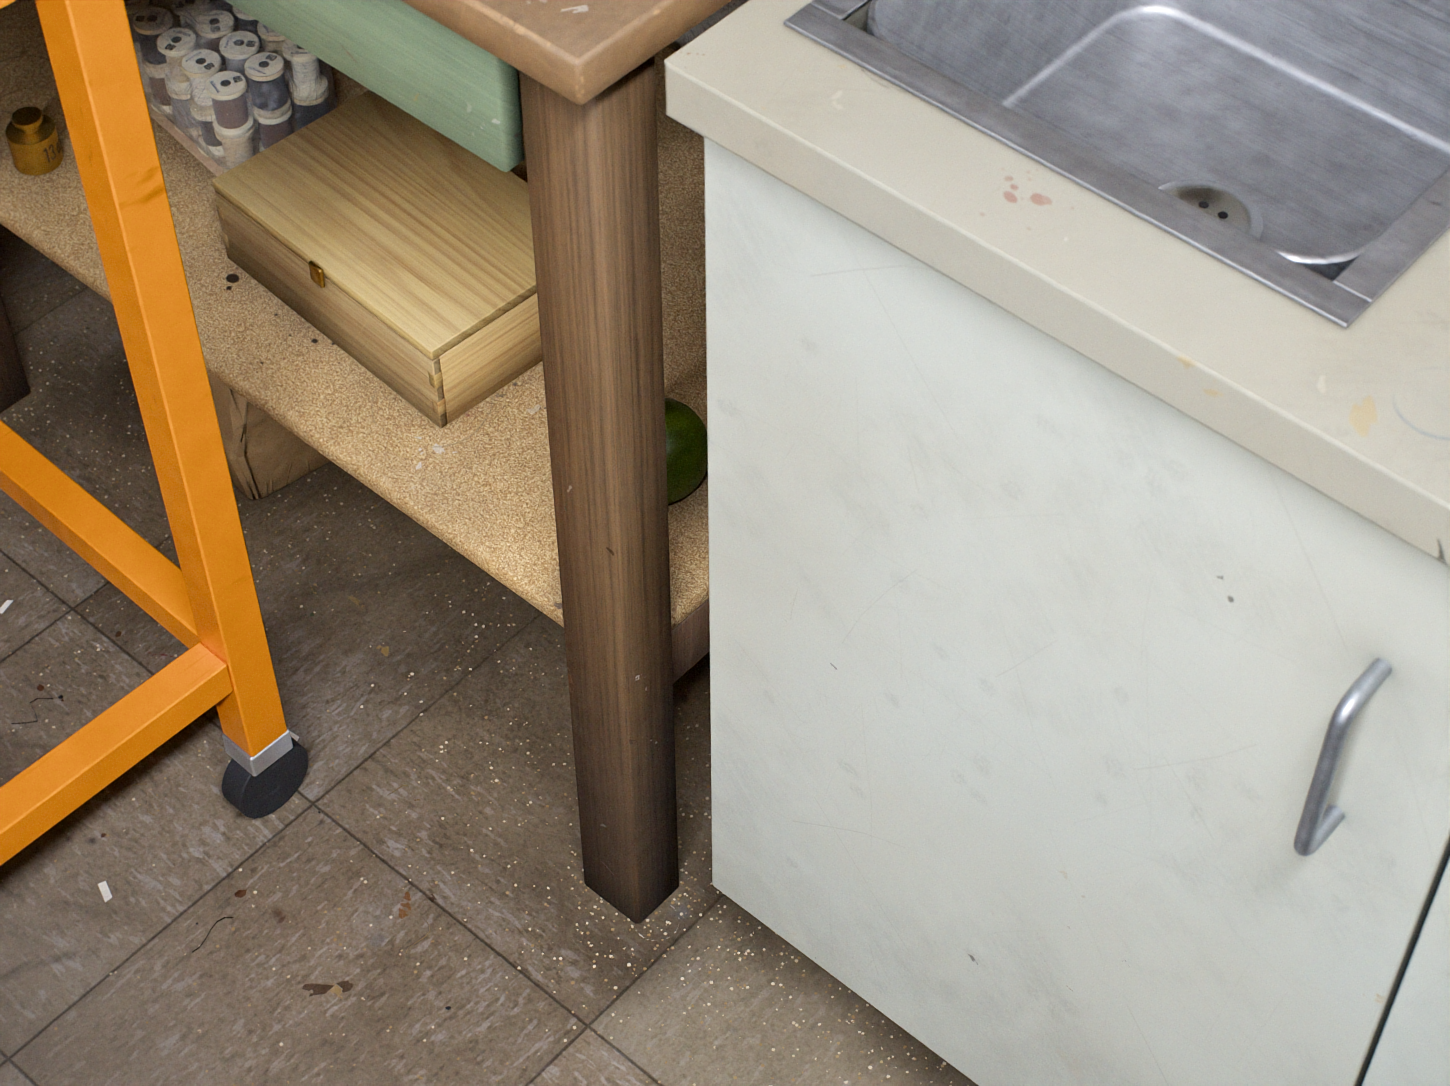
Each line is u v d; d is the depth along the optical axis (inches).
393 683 81.76
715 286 54.08
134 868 77.02
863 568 56.61
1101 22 59.13
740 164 50.88
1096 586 50.95
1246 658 48.95
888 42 49.54
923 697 58.09
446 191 74.14
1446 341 44.10
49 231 77.65
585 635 66.49
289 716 80.87
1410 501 42.10
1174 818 53.90
